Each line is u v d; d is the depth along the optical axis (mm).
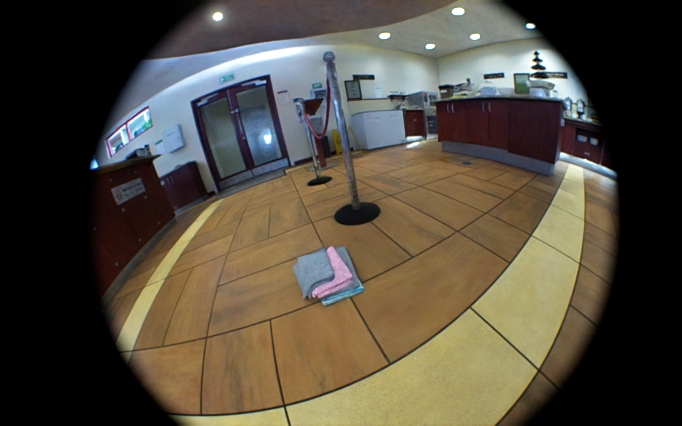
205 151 2729
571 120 1238
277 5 1006
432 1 1079
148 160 1321
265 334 467
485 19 1253
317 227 1040
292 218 1216
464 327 387
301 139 3531
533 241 569
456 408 211
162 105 1784
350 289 573
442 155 2350
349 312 520
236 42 1468
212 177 2997
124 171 904
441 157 2231
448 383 271
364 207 1092
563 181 1038
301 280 650
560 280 357
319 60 2836
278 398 287
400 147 3517
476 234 721
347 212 1076
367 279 633
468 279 527
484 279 505
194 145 2545
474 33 1845
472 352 318
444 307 464
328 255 716
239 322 509
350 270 632
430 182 1400
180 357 339
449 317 430
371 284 609
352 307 536
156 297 607
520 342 278
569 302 277
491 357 284
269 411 251
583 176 1077
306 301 581
